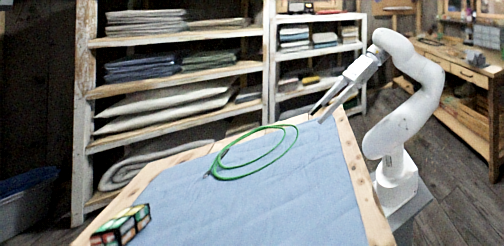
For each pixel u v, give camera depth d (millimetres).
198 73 1383
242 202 474
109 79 1194
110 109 1176
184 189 507
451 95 2284
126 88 1184
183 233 408
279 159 603
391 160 596
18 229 1042
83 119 1093
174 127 1299
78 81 1085
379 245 391
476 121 1613
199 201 476
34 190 1068
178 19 1364
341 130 742
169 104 1306
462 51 1791
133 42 1201
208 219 437
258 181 529
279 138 695
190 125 1343
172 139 1419
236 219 437
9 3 1159
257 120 1618
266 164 577
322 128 751
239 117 1688
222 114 1443
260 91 1668
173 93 1335
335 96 2022
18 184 1111
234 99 1629
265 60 1604
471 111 1658
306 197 486
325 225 425
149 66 1289
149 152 1277
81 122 1089
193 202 474
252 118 1685
